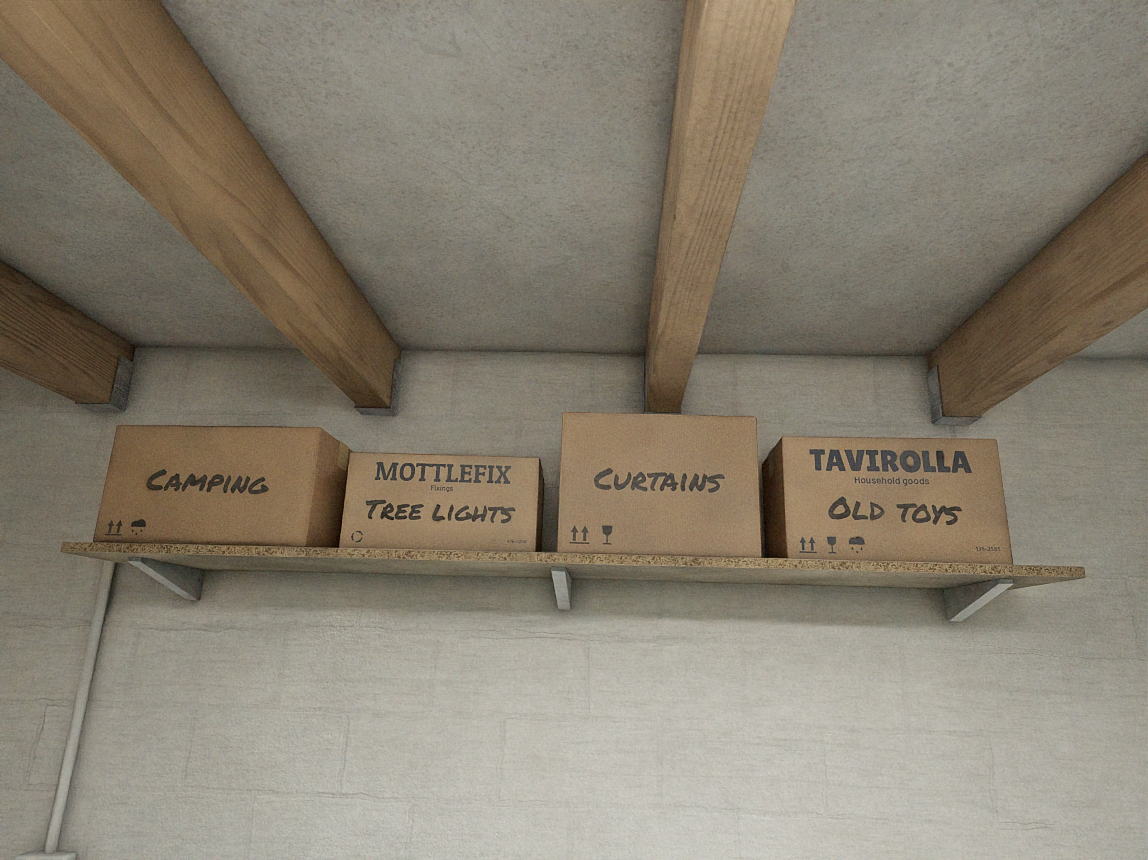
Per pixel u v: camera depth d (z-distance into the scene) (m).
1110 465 1.544
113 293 1.450
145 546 1.304
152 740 1.474
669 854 1.381
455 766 1.437
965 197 1.072
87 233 1.239
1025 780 1.392
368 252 1.268
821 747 1.420
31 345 1.404
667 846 1.385
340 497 1.459
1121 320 1.093
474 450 1.609
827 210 1.111
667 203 0.980
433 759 1.443
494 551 1.278
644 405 1.567
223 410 1.657
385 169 1.047
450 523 1.326
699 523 1.290
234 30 0.820
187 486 1.348
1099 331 1.131
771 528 1.428
